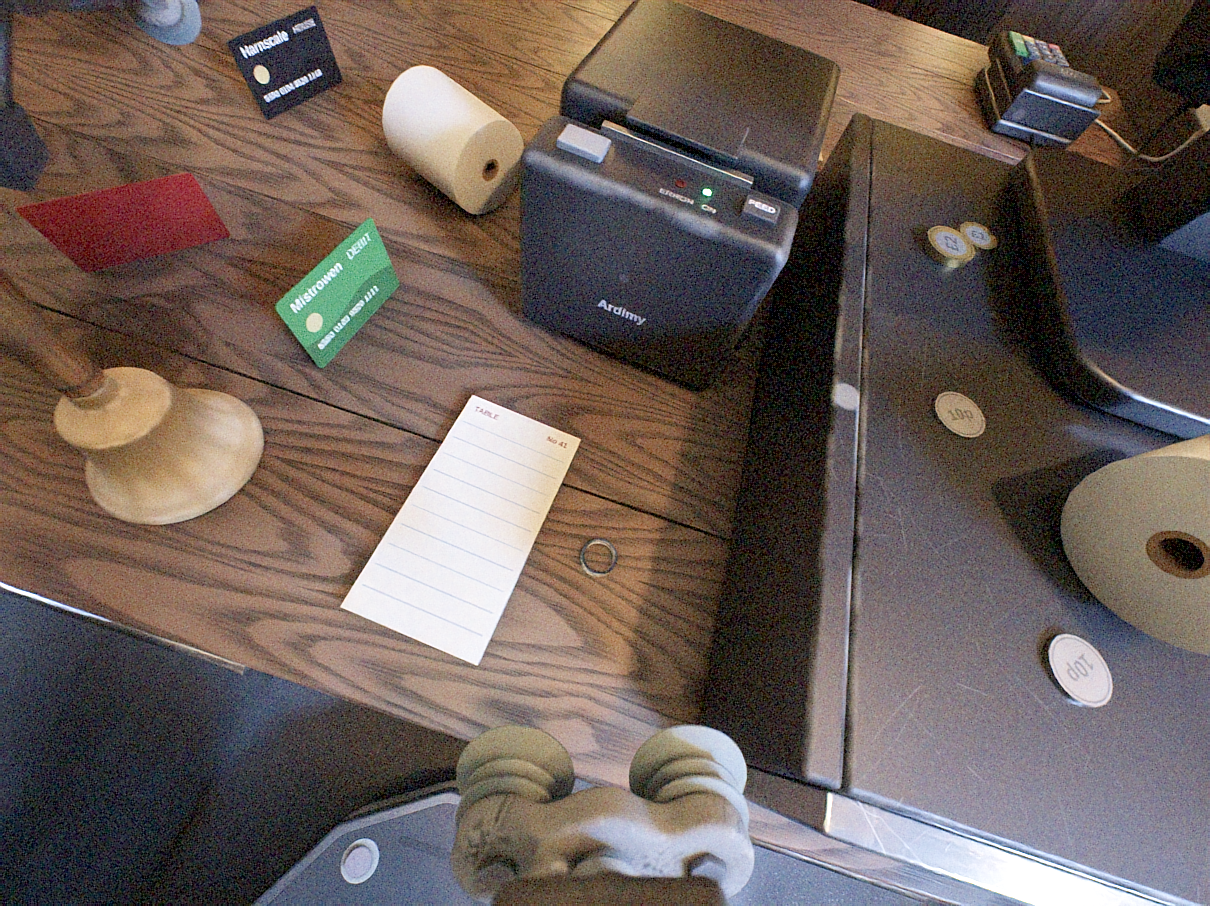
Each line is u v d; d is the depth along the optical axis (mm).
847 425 216
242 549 257
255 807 863
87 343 295
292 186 377
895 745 159
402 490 284
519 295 329
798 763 156
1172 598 172
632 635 267
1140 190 300
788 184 256
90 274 316
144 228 310
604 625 267
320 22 406
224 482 262
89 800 608
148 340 301
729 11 629
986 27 1114
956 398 230
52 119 370
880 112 571
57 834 578
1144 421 234
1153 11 1031
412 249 367
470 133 334
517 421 308
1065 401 243
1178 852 158
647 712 252
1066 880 162
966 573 192
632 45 283
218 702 804
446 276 360
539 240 280
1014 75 578
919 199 304
